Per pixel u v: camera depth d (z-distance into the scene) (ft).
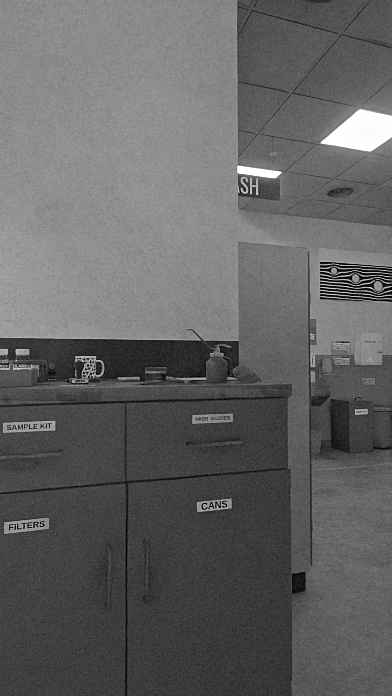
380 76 9.902
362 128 12.081
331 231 19.925
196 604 4.146
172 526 4.097
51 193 5.887
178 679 4.072
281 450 4.468
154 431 4.071
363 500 12.048
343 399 19.191
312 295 19.521
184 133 6.492
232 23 6.786
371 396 20.333
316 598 7.067
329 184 15.935
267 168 14.628
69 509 3.820
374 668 5.453
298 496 7.302
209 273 6.549
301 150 13.364
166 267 6.348
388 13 8.109
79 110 6.032
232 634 4.248
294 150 13.363
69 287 5.923
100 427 3.921
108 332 6.065
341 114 11.423
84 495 3.862
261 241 18.823
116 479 3.951
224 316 6.603
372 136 12.512
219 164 6.650
